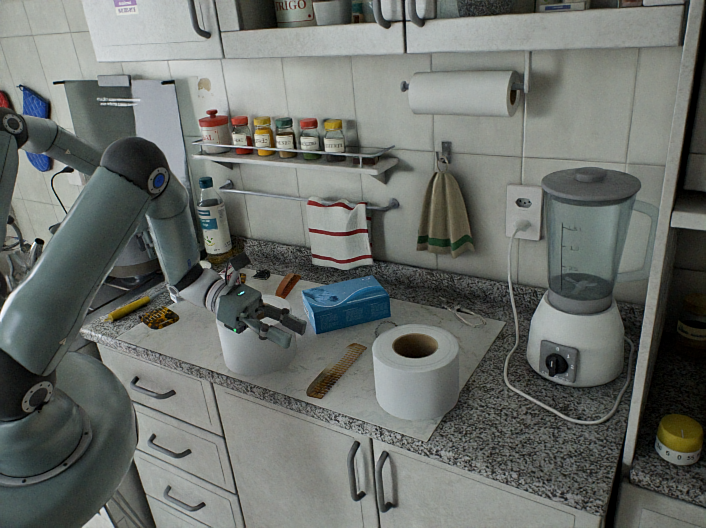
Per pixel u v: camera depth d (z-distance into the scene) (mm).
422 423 1015
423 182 1369
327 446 1150
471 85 1104
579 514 895
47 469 857
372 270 1533
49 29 1836
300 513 1301
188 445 1438
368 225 1493
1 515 811
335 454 1147
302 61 1405
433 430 997
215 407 1306
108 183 797
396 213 1444
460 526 1044
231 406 1268
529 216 1256
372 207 1413
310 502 1262
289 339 985
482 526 1015
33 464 836
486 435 979
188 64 1596
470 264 1395
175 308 1480
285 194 1608
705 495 838
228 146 1504
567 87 1122
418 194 1390
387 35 960
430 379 986
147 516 1748
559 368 1036
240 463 1346
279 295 1478
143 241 1591
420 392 995
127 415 1004
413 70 1269
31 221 2383
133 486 1682
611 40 797
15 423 792
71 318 788
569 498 860
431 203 1347
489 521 1001
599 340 1022
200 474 1470
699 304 1083
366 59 1316
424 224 1392
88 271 792
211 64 1554
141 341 1347
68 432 859
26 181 2276
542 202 1237
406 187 1399
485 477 931
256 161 1472
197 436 1399
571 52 1093
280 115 1505
